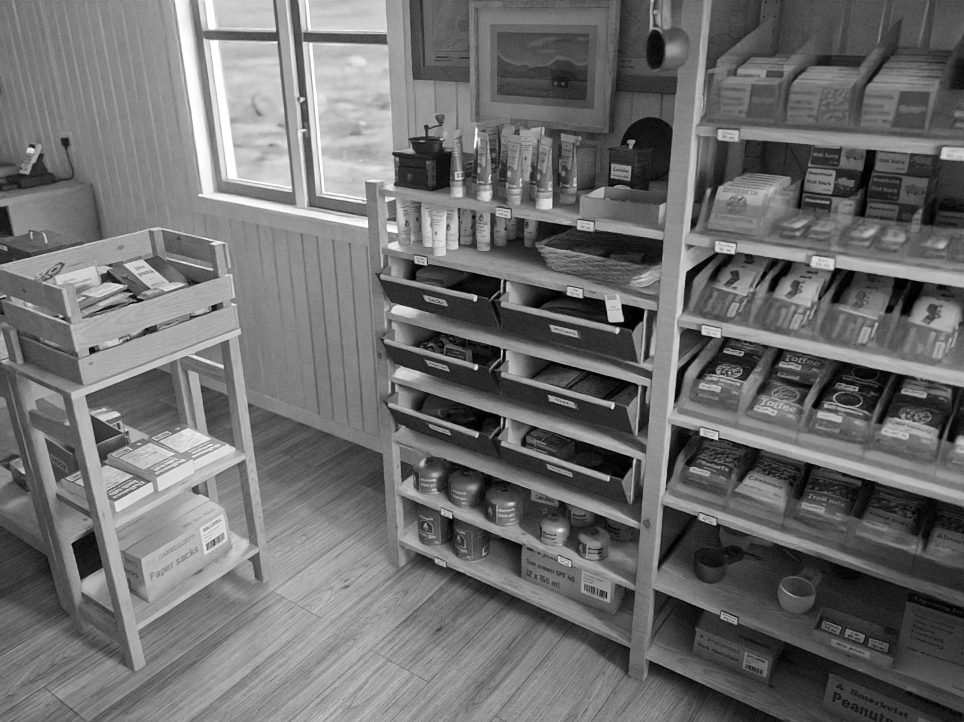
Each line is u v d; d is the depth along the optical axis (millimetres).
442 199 2029
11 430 2932
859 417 1706
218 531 2435
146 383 3922
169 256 3712
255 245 3332
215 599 2494
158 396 3791
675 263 1723
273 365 3534
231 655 2279
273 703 2122
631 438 2003
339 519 2877
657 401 1861
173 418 3588
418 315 2248
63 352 1932
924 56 1556
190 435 2414
